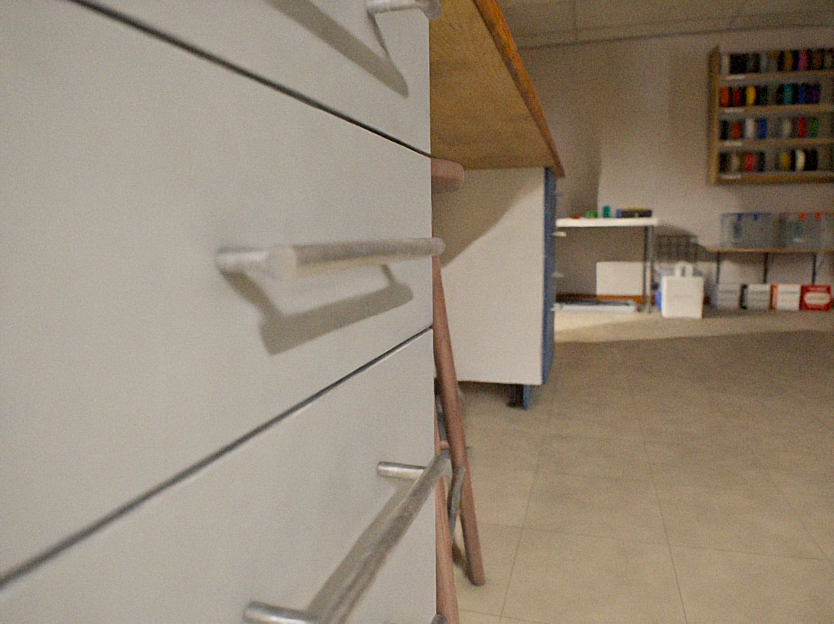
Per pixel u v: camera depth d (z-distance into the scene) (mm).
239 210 225
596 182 4868
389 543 284
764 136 4255
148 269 178
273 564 255
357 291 343
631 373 2516
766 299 4393
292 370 270
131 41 167
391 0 336
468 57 700
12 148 132
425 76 470
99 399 161
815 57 4052
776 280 4542
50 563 145
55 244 145
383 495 396
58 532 147
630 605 939
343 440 328
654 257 4809
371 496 374
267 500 250
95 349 159
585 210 4928
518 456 1607
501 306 2001
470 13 555
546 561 1082
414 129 445
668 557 1078
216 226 211
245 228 230
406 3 335
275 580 257
